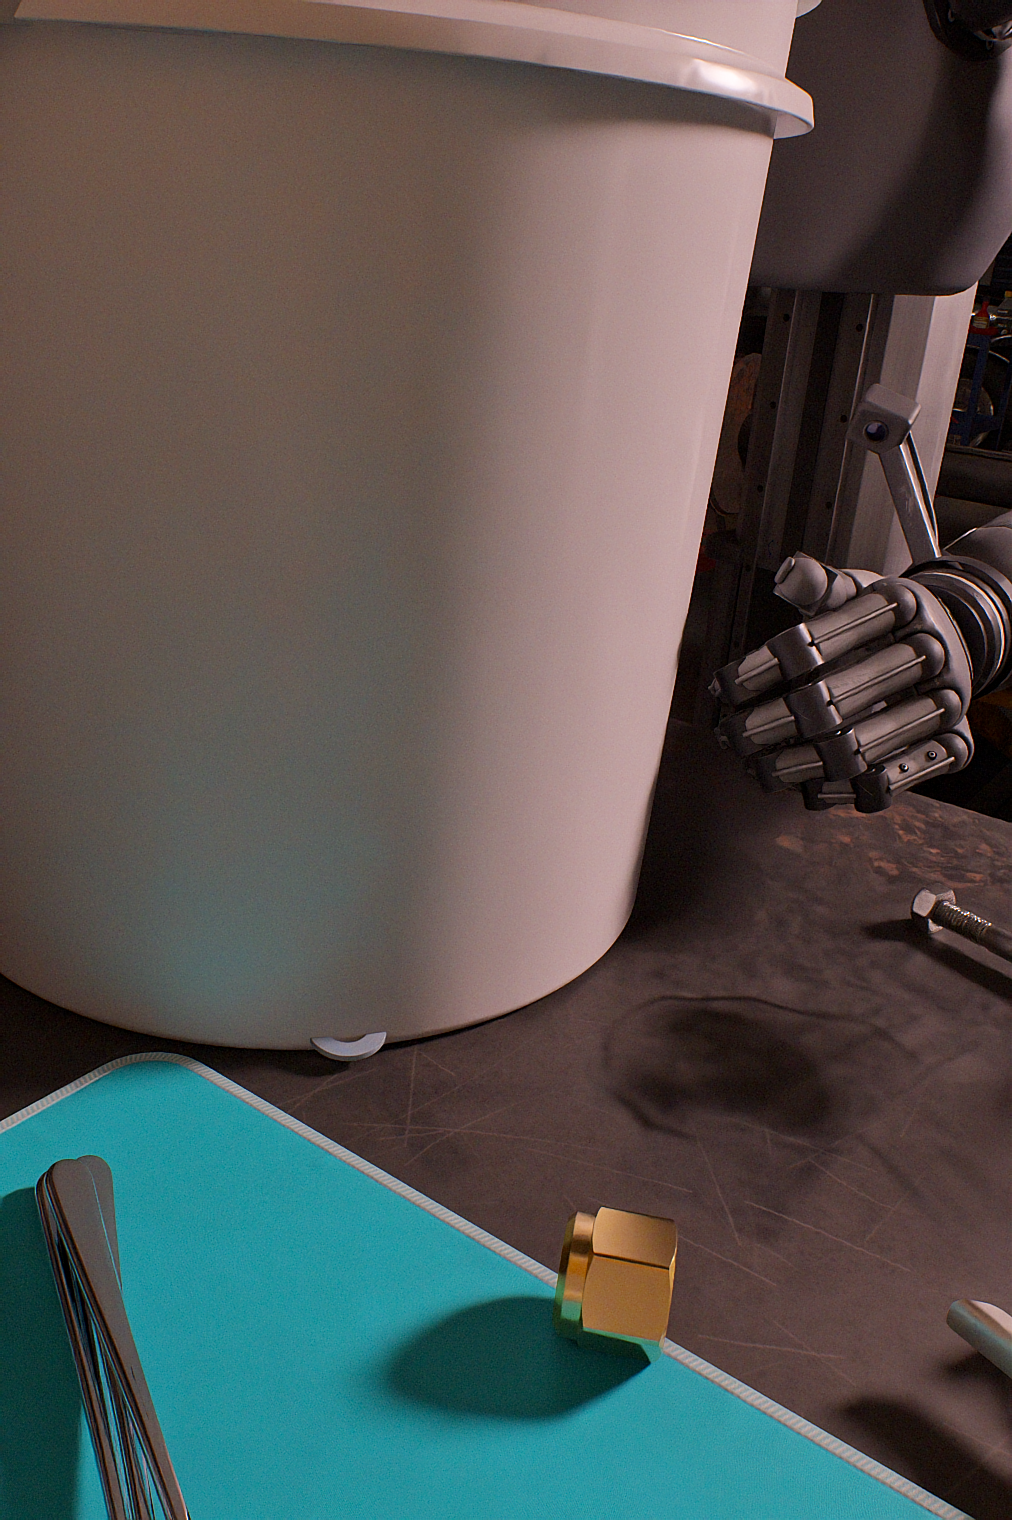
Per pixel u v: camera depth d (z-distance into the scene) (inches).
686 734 26.31
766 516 37.90
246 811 14.01
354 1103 14.78
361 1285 12.13
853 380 34.70
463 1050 15.87
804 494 36.83
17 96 11.42
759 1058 16.14
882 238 27.12
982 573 23.54
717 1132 14.79
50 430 12.63
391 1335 11.62
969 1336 11.52
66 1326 11.20
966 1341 11.59
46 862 14.94
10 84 11.40
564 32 11.16
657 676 16.41
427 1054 15.74
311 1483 10.21
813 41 26.29
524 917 15.89
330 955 14.91
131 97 11.16
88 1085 14.50
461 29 10.79
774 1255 13.07
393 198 11.58
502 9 11.13
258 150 11.26
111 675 13.55
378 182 11.49
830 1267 12.98
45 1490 9.97
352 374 12.16
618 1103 15.15
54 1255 11.93
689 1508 10.26
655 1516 10.17
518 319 12.46
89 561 13.07
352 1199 13.17
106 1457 9.95
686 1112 15.09
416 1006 15.58
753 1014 17.05
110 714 13.75
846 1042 16.65
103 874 14.65
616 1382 11.33
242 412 12.22
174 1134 13.86
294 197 11.44
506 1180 13.79
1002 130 27.57
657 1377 11.41
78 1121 13.93
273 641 13.20
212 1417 10.69
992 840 22.71
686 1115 15.04
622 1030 16.52
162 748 13.78
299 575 12.92
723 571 39.39
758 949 18.64
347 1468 10.35
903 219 27.07
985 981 18.30
